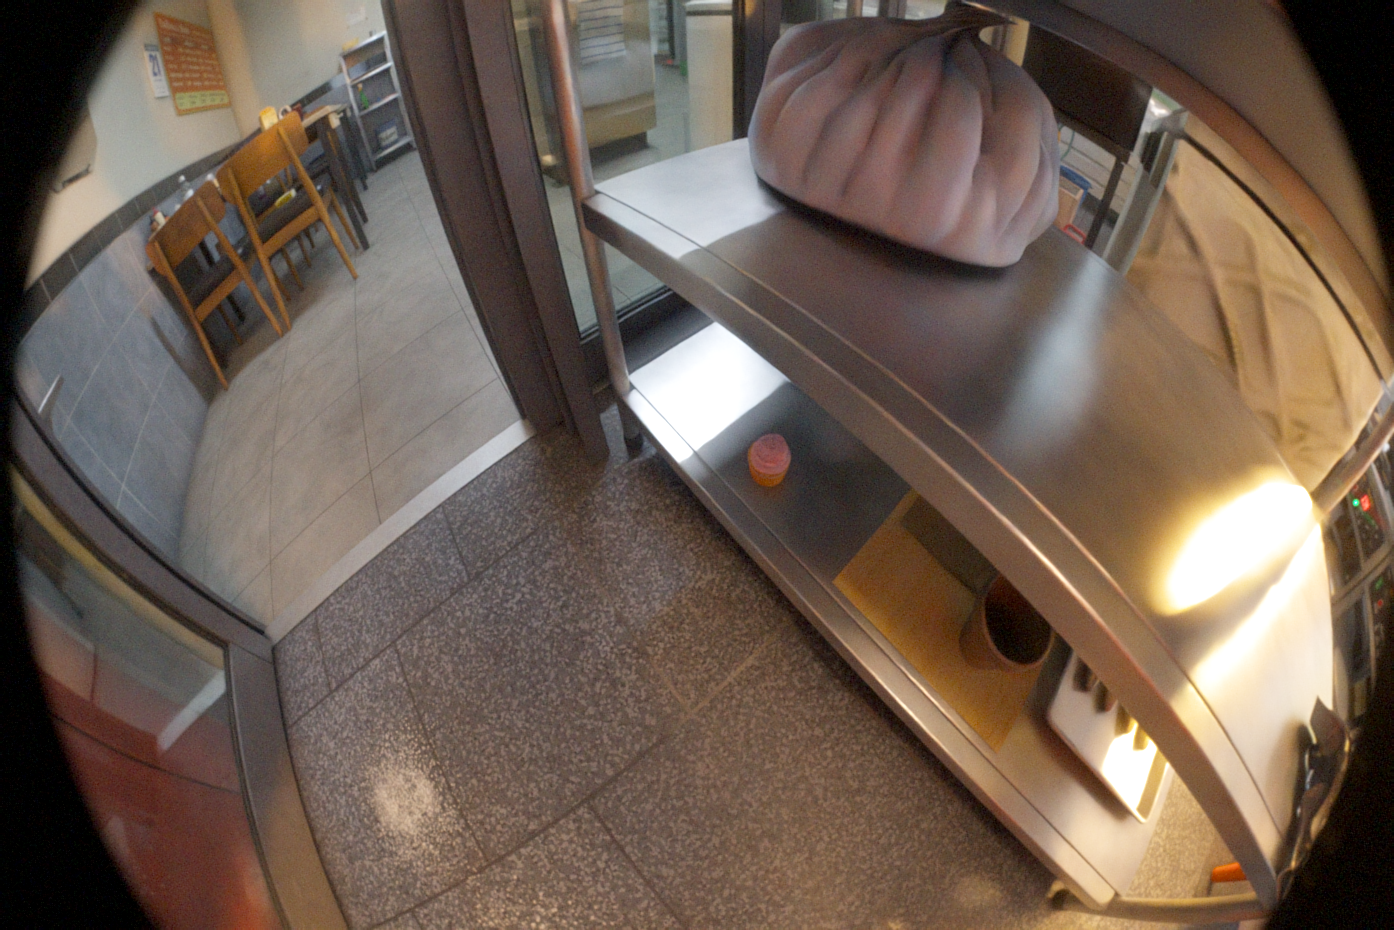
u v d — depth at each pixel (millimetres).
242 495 769
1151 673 141
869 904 380
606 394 909
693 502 757
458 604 646
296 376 1055
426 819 434
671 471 795
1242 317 277
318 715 493
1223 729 98
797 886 409
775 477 583
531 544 714
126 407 454
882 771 493
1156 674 139
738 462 631
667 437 660
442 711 540
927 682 440
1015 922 304
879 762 501
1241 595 143
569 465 808
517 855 425
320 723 485
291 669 531
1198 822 245
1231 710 101
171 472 690
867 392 266
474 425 875
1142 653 149
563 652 609
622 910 391
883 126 299
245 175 772
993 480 225
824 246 372
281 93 1711
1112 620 165
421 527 730
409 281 1301
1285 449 237
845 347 290
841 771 500
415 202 1874
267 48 1297
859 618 494
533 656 603
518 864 417
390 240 1591
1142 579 175
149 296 604
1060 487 219
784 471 582
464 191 474
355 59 2103
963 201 304
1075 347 301
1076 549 194
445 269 1312
